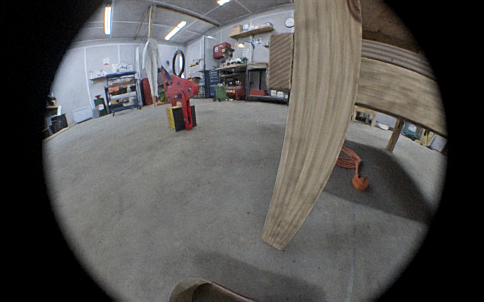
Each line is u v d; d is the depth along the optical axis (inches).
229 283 4.44
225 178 13.23
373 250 4.49
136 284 2.98
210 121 36.59
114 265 3.32
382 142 25.97
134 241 5.48
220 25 113.81
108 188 9.22
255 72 117.96
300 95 2.90
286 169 4.01
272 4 71.14
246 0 67.76
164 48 135.98
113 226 5.80
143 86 121.82
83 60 51.85
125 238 5.39
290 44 2.47
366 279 2.96
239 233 7.59
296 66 2.64
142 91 131.33
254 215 9.06
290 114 3.27
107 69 83.67
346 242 5.88
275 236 5.95
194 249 6.17
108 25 44.37
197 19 94.46
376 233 5.58
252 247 6.63
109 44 70.59
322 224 7.75
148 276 3.74
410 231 3.96
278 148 20.39
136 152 17.53
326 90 2.46
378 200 8.56
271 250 6.38
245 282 4.54
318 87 2.55
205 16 90.87
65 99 48.39
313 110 2.85
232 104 81.72
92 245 3.53
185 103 25.16
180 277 4.32
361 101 3.05
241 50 115.43
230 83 115.34
